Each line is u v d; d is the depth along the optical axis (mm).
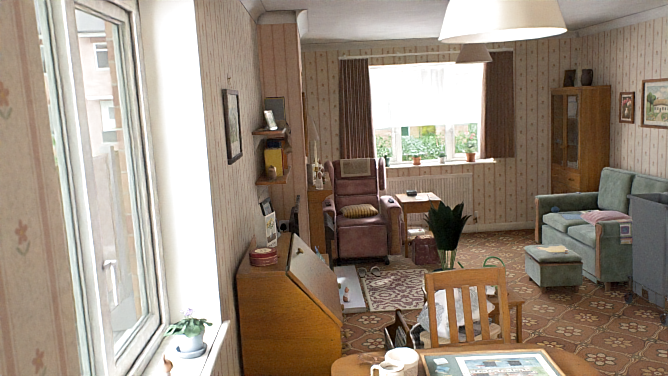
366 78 6922
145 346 1894
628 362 3692
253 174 3562
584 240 5218
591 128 6379
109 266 1534
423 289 3725
